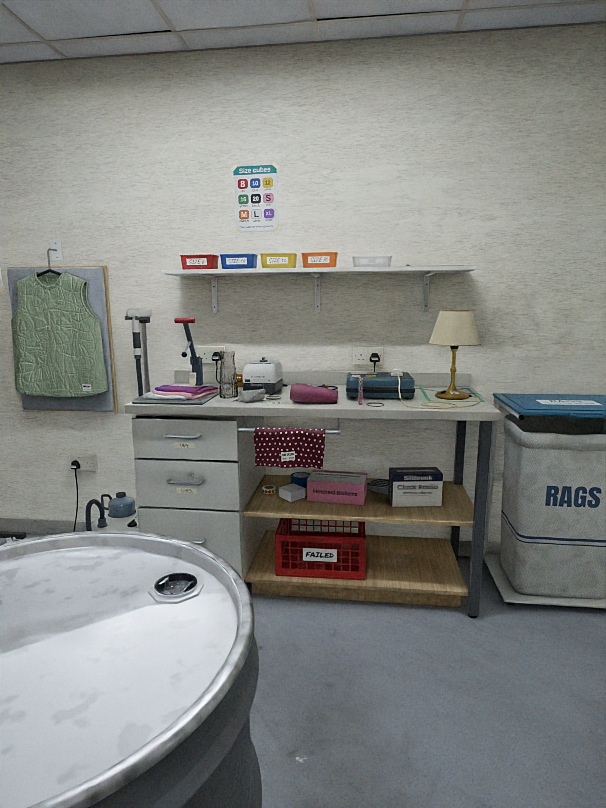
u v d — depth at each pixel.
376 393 2.204
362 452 2.671
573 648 1.983
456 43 2.249
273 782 1.437
